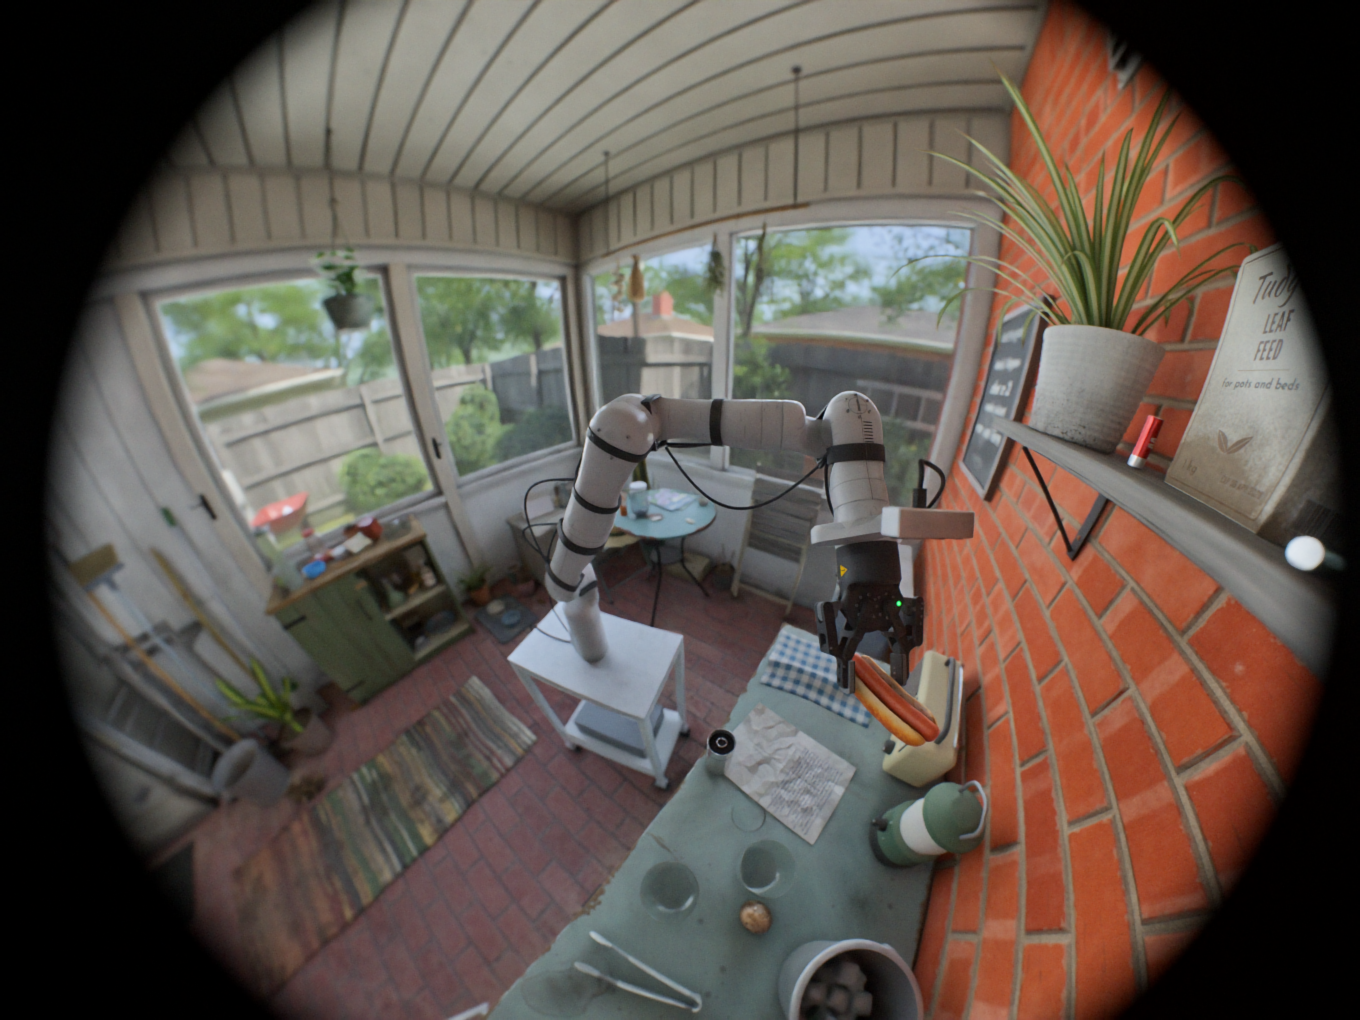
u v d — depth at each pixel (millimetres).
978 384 933
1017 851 177
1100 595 229
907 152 664
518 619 1797
